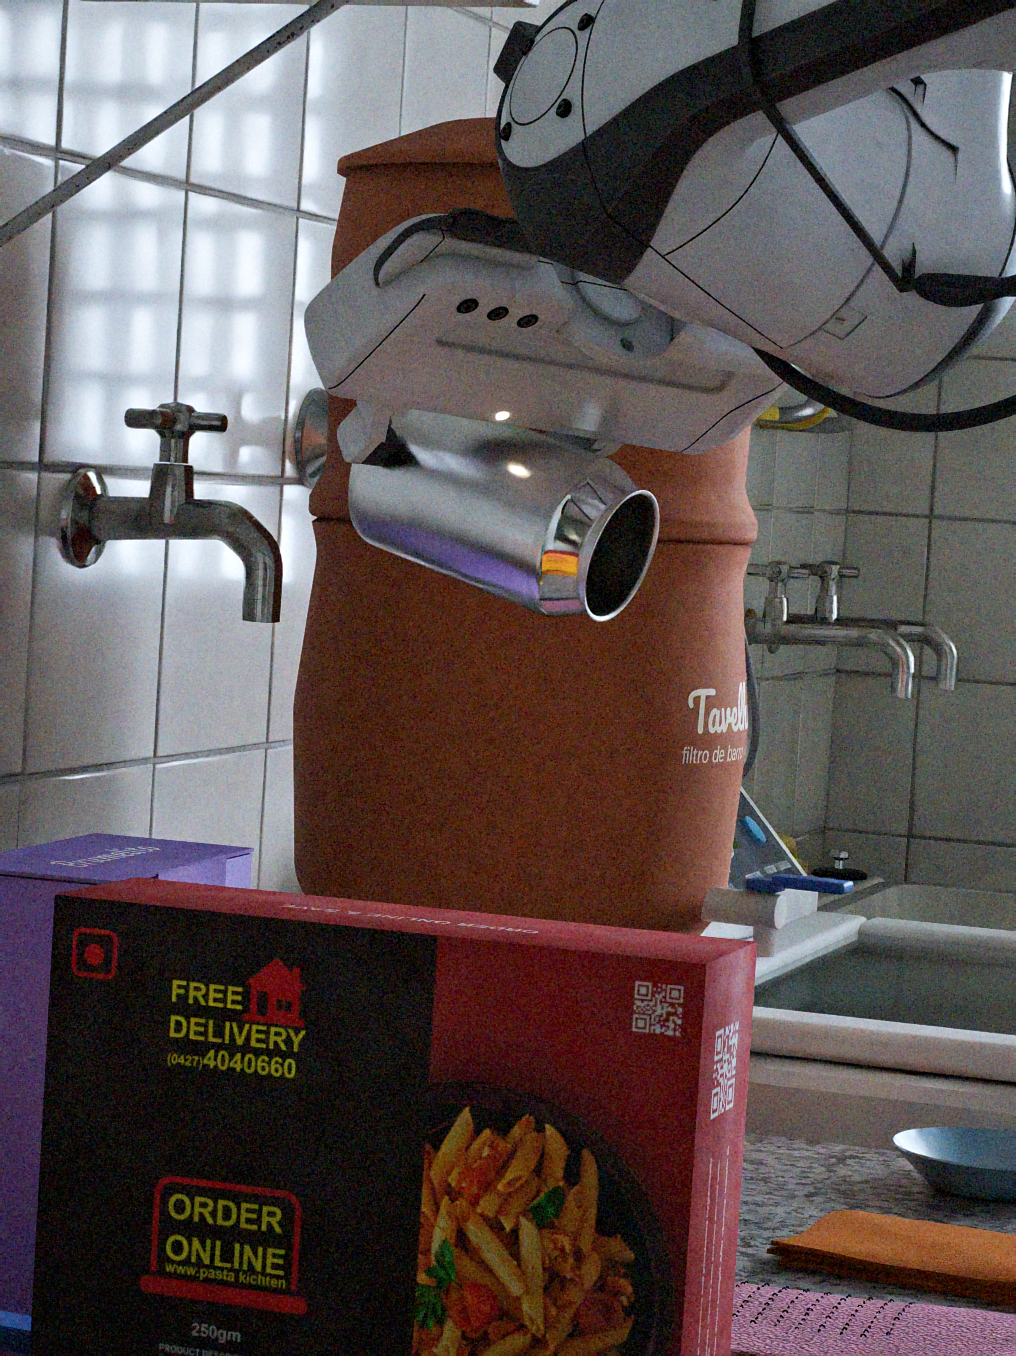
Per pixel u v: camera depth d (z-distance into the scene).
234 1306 1.063
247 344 1.901
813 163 1.050
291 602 1.991
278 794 1.995
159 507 1.697
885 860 3.280
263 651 1.957
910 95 1.125
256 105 1.888
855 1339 1.398
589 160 1.069
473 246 1.231
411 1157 1.043
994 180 1.128
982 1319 1.444
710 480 1.701
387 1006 1.043
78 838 1.439
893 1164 1.832
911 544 3.261
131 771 1.801
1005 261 1.125
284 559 1.976
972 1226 1.685
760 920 1.711
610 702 1.664
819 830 3.288
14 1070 1.316
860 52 0.999
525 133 1.090
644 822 1.679
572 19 1.093
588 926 1.080
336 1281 1.052
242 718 1.935
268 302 1.925
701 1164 1.023
